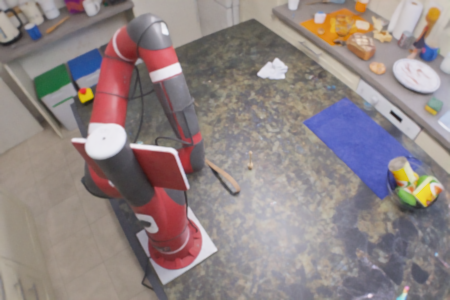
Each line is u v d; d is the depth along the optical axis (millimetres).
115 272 1800
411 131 1388
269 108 1388
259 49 1643
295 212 1110
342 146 1263
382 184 1162
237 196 1148
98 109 768
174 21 2639
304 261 1012
